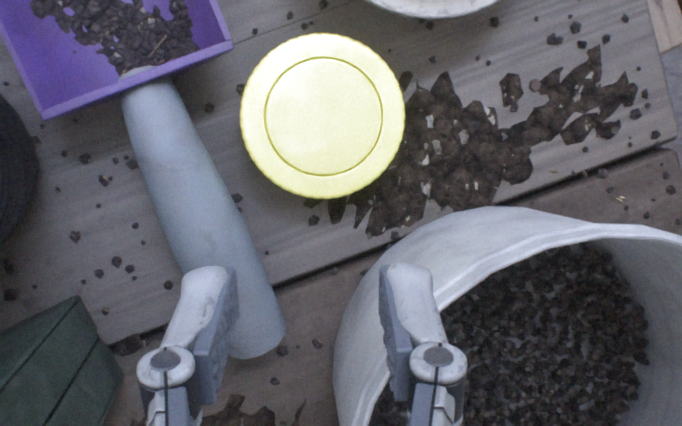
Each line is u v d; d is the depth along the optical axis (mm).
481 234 262
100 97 258
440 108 315
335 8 304
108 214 306
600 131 327
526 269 320
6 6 257
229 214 271
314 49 277
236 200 310
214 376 153
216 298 166
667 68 975
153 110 259
